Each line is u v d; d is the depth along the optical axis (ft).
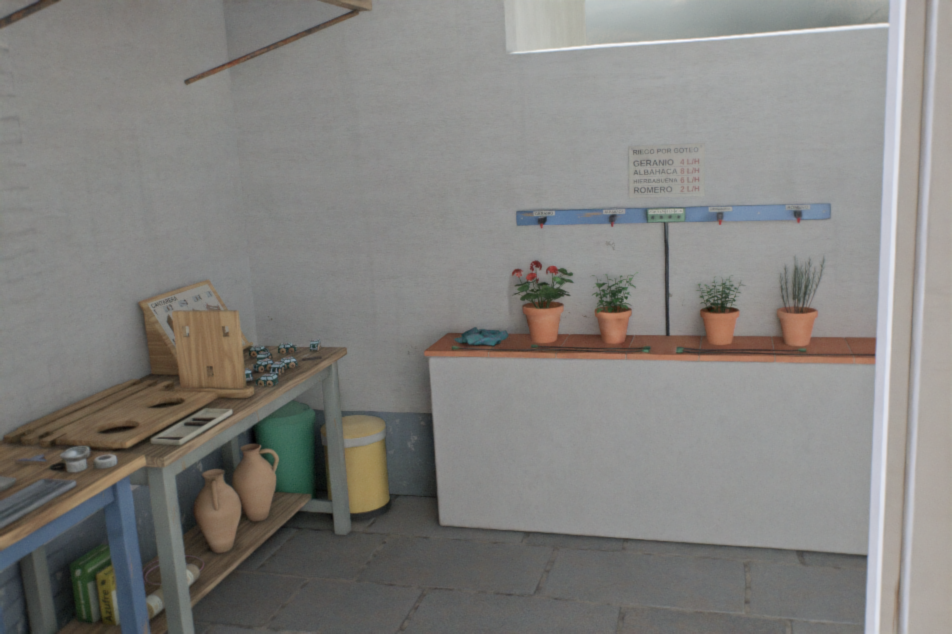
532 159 12.863
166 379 11.594
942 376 1.854
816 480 11.733
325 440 13.566
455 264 13.481
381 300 13.908
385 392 14.211
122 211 11.374
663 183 12.454
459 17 12.716
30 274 9.907
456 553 12.418
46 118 10.109
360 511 13.632
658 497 12.330
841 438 11.542
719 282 12.555
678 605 10.818
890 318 1.970
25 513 7.178
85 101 10.717
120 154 11.333
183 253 12.635
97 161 10.927
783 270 12.306
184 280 12.663
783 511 11.928
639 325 12.955
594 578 11.555
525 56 12.593
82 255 10.684
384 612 10.998
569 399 12.366
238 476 12.230
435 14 12.791
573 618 10.650
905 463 2.012
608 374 12.153
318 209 13.862
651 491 12.338
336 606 11.194
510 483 12.849
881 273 2.263
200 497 11.386
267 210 14.086
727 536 12.194
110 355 11.175
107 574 9.869
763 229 12.263
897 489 2.022
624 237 12.762
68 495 7.540
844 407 11.453
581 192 12.786
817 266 12.181
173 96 12.390
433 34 12.856
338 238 13.878
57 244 10.286
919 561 1.943
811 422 11.597
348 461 13.471
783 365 11.539
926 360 1.855
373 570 12.058
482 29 12.668
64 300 10.402
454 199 13.275
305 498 13.157
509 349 12.446
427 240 13.513
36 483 7.738
